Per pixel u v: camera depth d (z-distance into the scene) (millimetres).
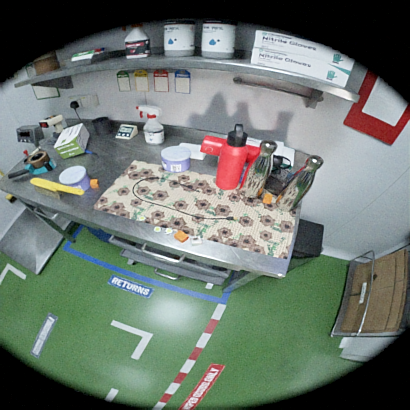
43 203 676
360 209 976
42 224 1525
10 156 1277
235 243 600
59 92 808
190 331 1151
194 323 1187
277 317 1201
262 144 489
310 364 936
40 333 1027
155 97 766
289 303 1260
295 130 725
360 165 737
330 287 1314
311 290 1310
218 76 597
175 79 644
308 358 973
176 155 709
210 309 1248
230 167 606
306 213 1192
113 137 916
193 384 888
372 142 607
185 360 1015
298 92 558
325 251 1488
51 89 775
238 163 589
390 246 1146
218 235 615
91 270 1382
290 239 608
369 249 1284
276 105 648
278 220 649
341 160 763
